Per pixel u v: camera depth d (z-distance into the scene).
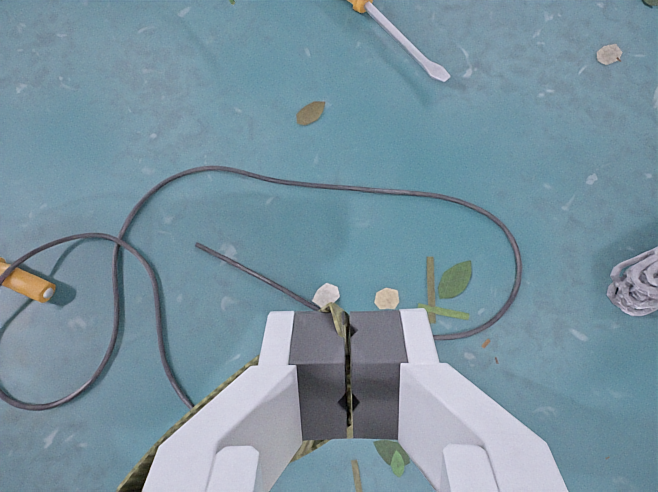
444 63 0.620
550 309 0.538
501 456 0.070
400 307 0.543
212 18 0.647
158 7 0.653
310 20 0.642
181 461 0.071
